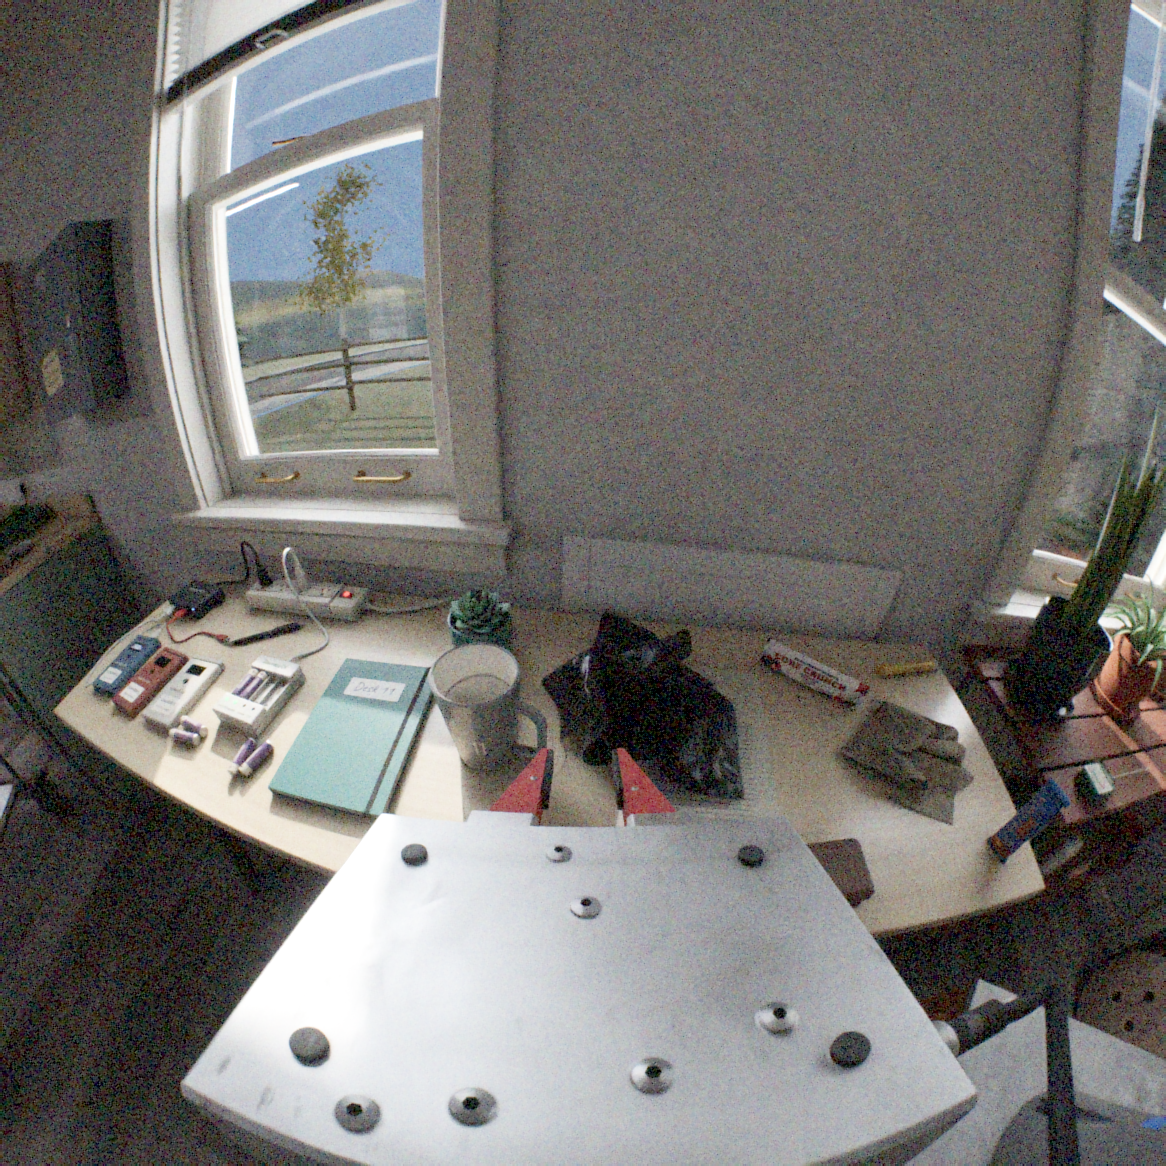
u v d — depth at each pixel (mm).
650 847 91
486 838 95
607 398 515
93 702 434
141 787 919
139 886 725
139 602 939
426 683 519
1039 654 425
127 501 734
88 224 321
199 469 662
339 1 200
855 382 446
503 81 300
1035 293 300
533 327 478
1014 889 253
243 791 379
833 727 474
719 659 581
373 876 77
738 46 235
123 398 584
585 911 70
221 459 703
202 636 585
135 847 818
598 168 361
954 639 617
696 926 65
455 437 554
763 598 618
